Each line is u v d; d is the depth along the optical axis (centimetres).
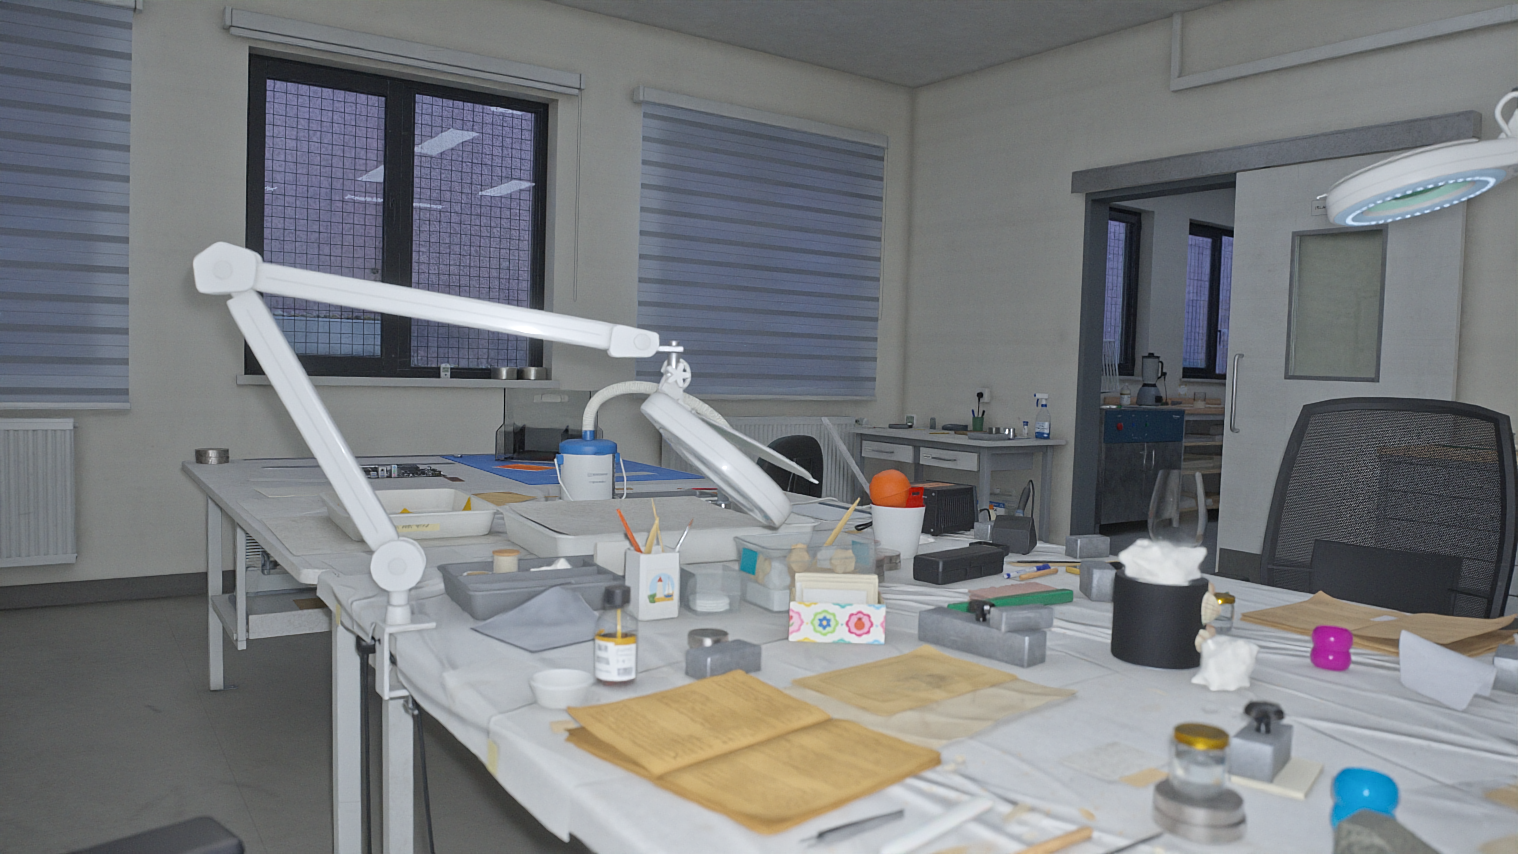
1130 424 733.3
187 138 452.7
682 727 98.5
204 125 456.2
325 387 493.8
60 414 432.1
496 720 103.2
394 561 134.5
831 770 90.9
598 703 109.7
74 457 436.1
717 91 607.3
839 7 540.5
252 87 475.8
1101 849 78.7
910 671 123.4
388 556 134.4
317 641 398.3
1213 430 851.8
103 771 266.1
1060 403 596.4
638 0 538.9
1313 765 95.1
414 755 287.8
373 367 516.4
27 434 415.7
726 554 190.9
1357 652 138.7
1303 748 101.5
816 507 267.4
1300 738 104.4
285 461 342.0
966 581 180.4
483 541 203.5
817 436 651.1
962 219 658.5
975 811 84.1
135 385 447.7
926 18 552.8
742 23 571.1
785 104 635.5
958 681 119.8
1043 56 603.3
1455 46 422.9
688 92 596.3
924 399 688.4
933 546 215.7
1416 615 153.8
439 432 527.0
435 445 526.3
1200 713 111.9
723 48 607.6
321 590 166.5
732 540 190.8
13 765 266.5
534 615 141.5
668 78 588.3
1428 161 129.5
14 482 414.0
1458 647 137.3
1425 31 428.8
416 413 519.7
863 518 253.3
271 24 461.2
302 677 353.1
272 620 292.5
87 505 440.0
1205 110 518.8
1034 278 611.2
